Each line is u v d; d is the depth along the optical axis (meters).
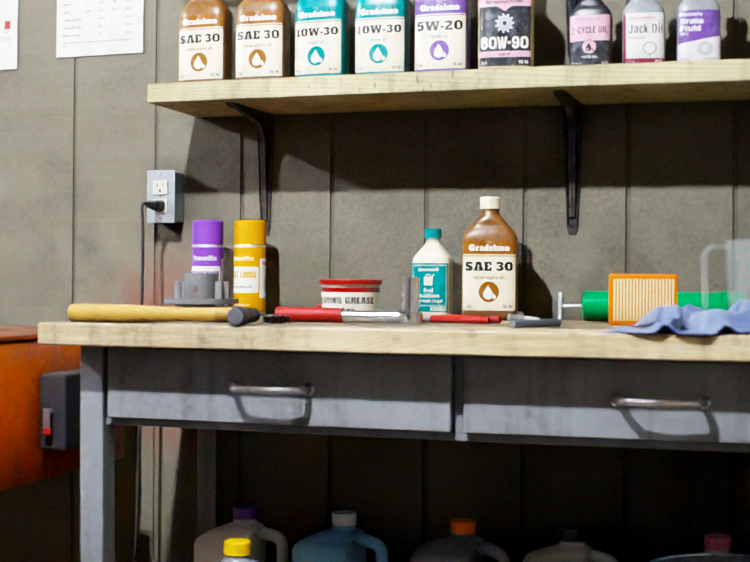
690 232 2.354
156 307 2.027
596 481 2.406
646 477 2.379
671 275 2.088
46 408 2.218
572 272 2.419
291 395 1.982
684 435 1.806
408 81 2.269
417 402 1.922
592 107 2.406
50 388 2.231
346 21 2.418
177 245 2.662
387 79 2.281
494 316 2.153
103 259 2.714
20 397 2.190
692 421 1.802
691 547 2.354
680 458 2.360
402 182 2.517
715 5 2.209
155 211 2.614
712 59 2.207
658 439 1.817
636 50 2.245
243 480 2.620
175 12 2.662
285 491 2.592
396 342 1.873
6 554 2.788
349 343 1.895
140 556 2.690
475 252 2.313
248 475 2.616
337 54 2.399
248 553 2.132
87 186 2.725
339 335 1.899
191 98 2.395
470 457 2.478
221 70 2.476
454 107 2.464
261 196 2.604
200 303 2.118
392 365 1.933
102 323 2.020
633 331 1.781
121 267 2.701
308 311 2.128
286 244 2.590
